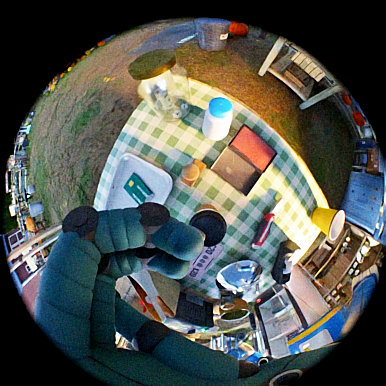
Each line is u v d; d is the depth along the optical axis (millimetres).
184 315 304
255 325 1322
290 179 248
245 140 222
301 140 762
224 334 2110
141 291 297
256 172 251
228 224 298
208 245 195
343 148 606
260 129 219
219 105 127
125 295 461
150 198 288
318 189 242
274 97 651
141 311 390
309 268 1081
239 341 2271
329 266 833
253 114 207
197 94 201
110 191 276
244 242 310
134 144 251
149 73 70
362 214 411
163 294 287
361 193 449
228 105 126
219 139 233
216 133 201
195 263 339
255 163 236
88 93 620
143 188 280
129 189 283
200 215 186
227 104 125
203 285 373
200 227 191
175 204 292
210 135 218
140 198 288
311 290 373
